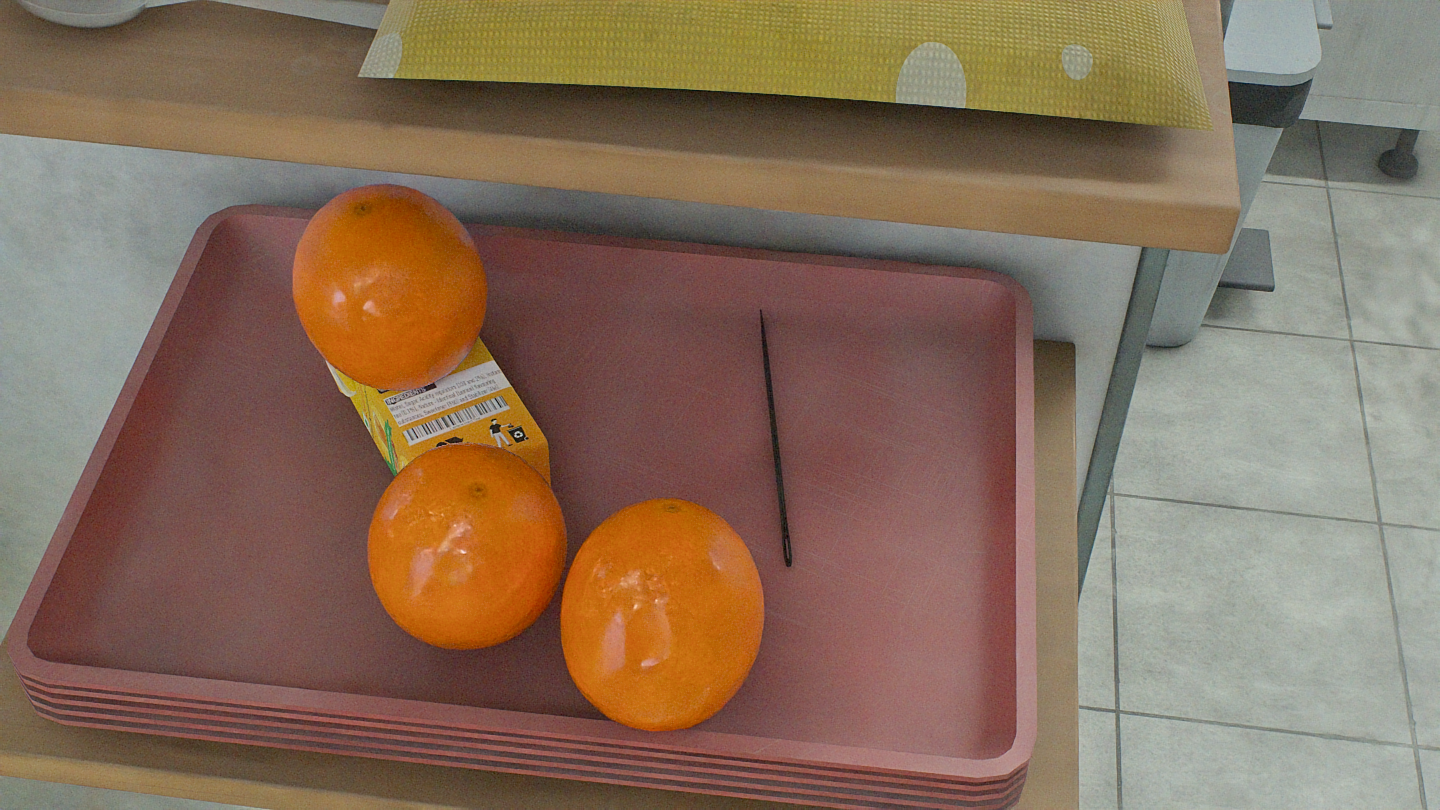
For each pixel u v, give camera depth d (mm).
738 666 655
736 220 858
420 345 703
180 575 738
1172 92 519
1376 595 2030
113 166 884
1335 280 2387
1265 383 2254
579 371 822
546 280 855
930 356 833
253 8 571
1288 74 1946
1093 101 519
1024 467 759
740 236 864
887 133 535
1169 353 2287
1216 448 2178
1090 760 1875
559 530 680
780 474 776
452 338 711
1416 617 2010
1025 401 786
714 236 866
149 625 720
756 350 833
